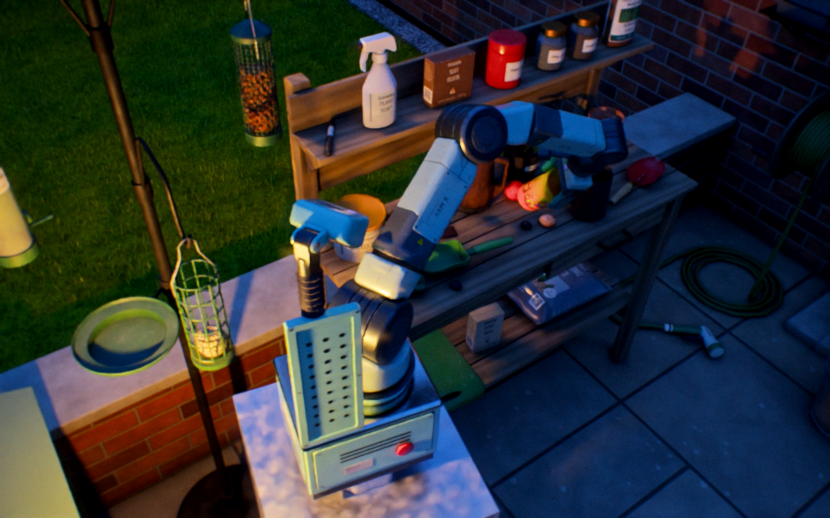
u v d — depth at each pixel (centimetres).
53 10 495.7
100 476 206.2
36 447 144.6
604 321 278.3
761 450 236.7
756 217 317.0
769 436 240.9
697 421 244.6
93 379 194.2
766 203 310.2
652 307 284.7
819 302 283.6
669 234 222.3
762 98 293.8
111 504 216.1
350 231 91.9
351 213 94.4
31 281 298.3
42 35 466.0
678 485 226.3
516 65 178.3
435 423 129.3
